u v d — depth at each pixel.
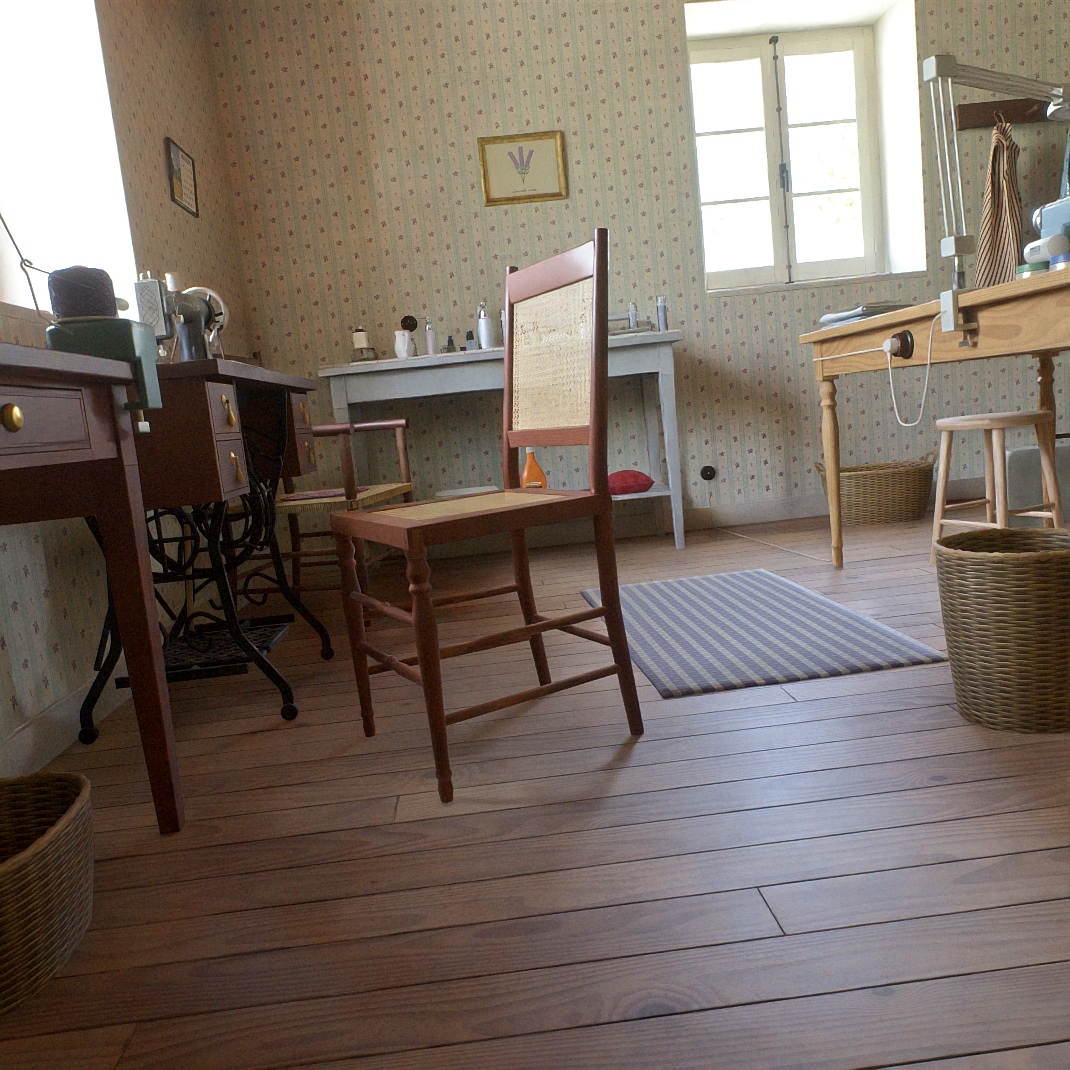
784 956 0.965
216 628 2.403
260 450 2.280
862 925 1.006
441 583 3.403
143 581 1.383
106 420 1.318
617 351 3.487
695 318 3.988
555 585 3.133
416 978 0.994
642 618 2.501
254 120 3.776
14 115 2.611
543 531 4.052
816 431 4.084
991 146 3.830
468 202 3.868
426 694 1.416
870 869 1.117
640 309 3.969
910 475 3.639
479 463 4.013
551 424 1.712
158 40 3.138
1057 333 1.696
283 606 3.274
